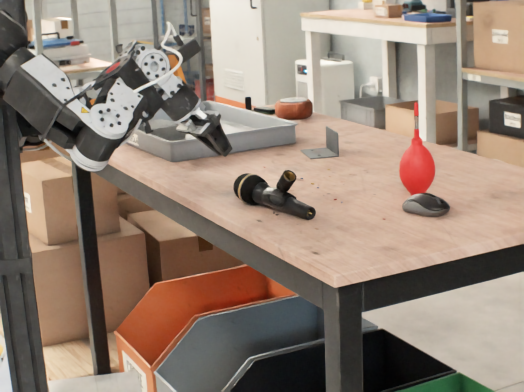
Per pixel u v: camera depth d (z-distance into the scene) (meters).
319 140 2.189
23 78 1.327
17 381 1.640
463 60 4.454
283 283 1.469
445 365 1.976
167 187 1.829
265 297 2.709
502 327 3.269
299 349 2.094
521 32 4.156
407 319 3.393
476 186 1.727
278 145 2.148
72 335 2.961
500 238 1.427
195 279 2.601
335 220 1.561
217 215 1.630
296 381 2.107
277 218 1.588
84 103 1.754
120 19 8.857
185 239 3.075
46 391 1.647
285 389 2.098
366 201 1.664
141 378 2.383
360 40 6.116
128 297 3.021
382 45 5.769
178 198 1.781
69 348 2.906
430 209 1.540
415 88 5.672
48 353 2.873
